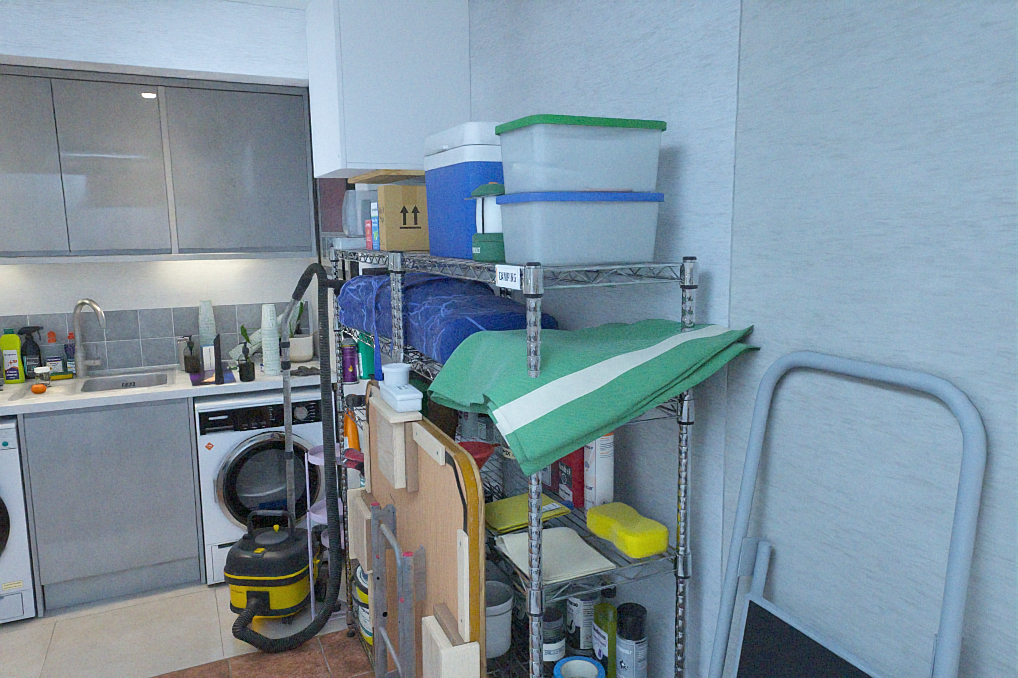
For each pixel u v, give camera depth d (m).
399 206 2.327
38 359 3.491
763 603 1.243
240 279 3.876
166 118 3.312
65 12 2.305
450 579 1.539
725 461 1.409
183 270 3.758
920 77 1.002
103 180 3.243
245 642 2.897
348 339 2.769
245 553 2.950
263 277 3.922
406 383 1.825
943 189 0.983
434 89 2.354
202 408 3.214
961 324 0.974
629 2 1.580
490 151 1.609
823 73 1.142
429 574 1.690
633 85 1.587
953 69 0.961
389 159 2.323
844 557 1.173
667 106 1.487
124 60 2.383
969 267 0.959
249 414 3.298
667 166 1.500
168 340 3.765
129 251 3.333
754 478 1.276
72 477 3.104
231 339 3.890
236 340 3.901
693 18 1.399
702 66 1.385
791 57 1.196
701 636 1.514
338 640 2.896
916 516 1.054
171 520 3.286
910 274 1.033
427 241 2.381
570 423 1.226
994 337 0.937
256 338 3.778
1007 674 0.959
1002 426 0.937
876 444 1.103
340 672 2.690
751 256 1.306
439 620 1.540
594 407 1.238
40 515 3.075
